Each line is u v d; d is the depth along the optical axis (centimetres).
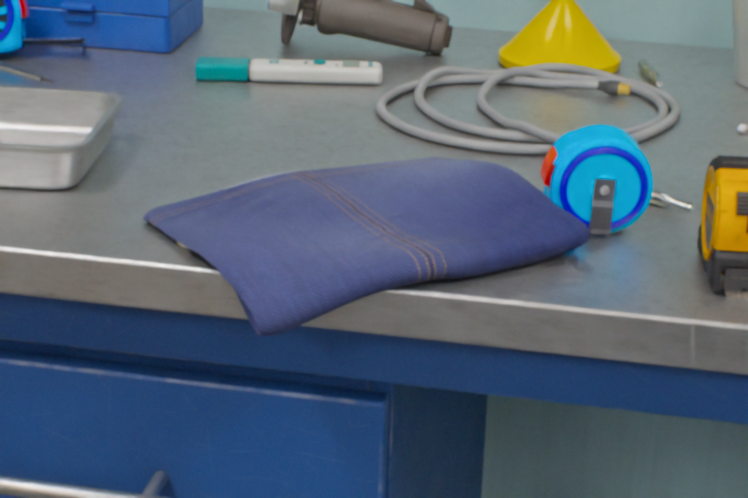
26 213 120.2
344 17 159.2
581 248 117.3
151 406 119.5
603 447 184.1
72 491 118.0
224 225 114.0
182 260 113.2
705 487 183.4
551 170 118.6
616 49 164.5
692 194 127.9
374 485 118.3
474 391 115.5
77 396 120.4
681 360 107.9
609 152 117.4
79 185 125.6
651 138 139.8
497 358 114.4
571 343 108.9
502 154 135.0
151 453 120.8
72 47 159.4
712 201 112.1
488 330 109.7
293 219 113.8
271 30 167.0
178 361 120.4
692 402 112.8
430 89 150.5
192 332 118.0
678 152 136.8
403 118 142.7
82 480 122.6
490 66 157.8
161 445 120.4
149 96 146.1
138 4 157.1
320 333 116.2
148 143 134.8
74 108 134.8
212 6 176.1
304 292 107.1
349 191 119.0
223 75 150.3
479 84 152.4
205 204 118.6
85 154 124.8
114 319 118.8
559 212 116.2
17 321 120.3
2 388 121.3
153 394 119.2
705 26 167.3
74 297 114.5
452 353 114.9
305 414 117.5
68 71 152.2
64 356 121.3
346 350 116.3
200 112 142.5
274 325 106.4
